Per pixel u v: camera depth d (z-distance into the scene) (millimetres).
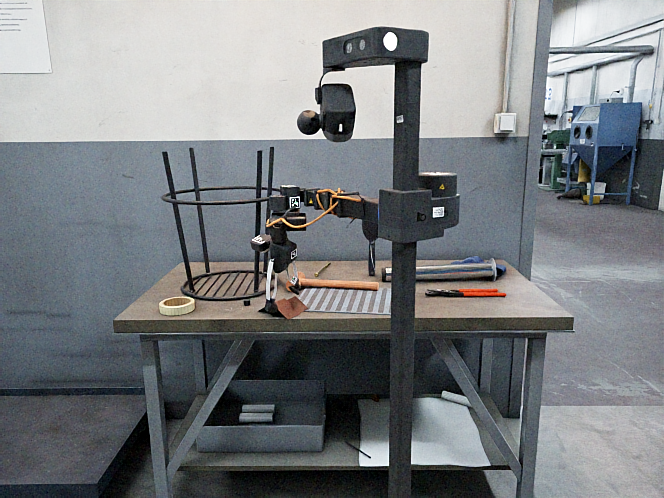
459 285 1741
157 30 1904
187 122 1979
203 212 2059
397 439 1096
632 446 2052
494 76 1928
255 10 1884
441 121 1967
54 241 2094
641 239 5651
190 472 1925
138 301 1620
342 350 2191
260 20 1892
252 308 1544
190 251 2097
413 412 1969
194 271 1949
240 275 1889
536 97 1940
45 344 2199
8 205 2061
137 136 1993
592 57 9266
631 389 2487
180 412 2267
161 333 1469
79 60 1931
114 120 1980
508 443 1777
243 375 2223
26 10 1891
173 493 1817
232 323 1463
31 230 2084
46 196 2051
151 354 1542
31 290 2143
